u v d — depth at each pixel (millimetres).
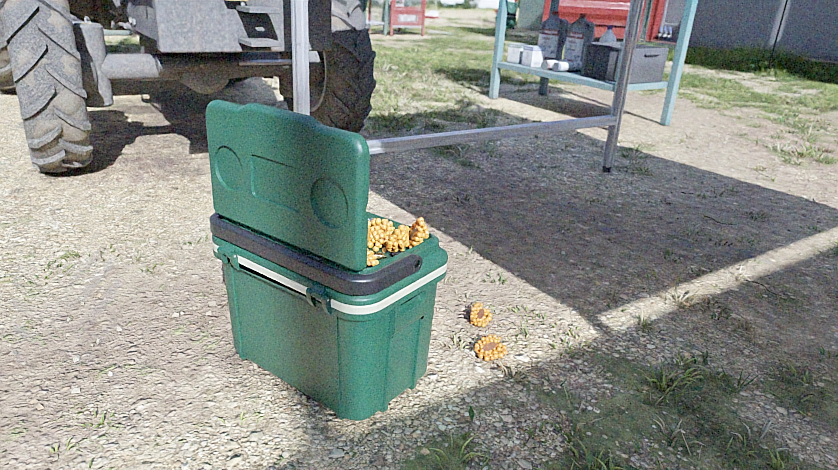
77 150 1738
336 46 2037
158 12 1426
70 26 1631
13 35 1544
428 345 976
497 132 1855
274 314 916
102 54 1860
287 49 1630
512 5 10112
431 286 919
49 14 1595
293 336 903
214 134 875
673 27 6882
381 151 1638
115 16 2808
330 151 735
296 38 1394
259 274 886
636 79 2936
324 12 1649
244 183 864
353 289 773
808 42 5747
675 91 3068
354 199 733
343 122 2186
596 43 3113
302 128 754
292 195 810
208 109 866
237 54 2102
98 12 3001
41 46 1558
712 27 6502
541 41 3602
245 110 815
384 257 881
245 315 971
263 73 2163
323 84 2377
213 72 1990
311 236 804
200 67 1948
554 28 3514
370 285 774
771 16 5984
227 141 860
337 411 890
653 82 3034
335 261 789
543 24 3568
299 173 788
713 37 6512
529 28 10613
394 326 845
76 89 1626
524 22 10691
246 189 865
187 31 1475
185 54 1946
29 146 1676
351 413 879
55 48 1589
